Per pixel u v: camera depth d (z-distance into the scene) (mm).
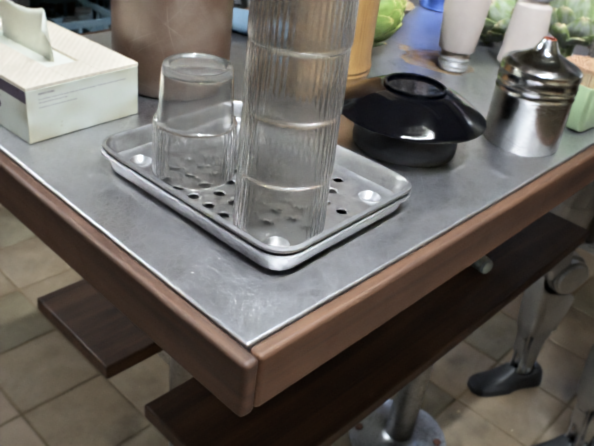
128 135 557
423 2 1116
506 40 880
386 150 606
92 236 468
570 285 1507
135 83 626
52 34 660
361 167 563
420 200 559
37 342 1657
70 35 662
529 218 622
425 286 513
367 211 489
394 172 546
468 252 547
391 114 584
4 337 1657
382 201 503
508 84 640
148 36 641
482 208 561
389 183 548
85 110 596
